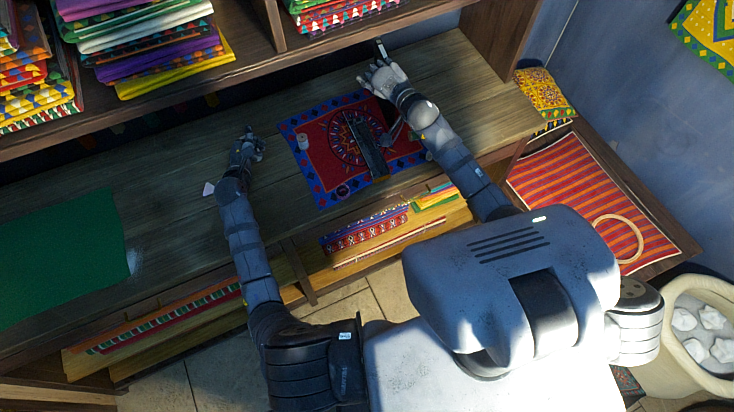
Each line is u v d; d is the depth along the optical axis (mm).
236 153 1040
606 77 1717
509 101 1352
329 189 1207
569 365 498
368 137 1285
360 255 1816
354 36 919
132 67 784
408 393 485
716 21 1239
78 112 811
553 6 1660
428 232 1959
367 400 569
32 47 698
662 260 1593
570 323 325
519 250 361
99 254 1120
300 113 1331
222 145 1278
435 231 1961
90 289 1076
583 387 487
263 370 606
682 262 1734
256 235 927
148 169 1240
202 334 1754
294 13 843
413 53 1449
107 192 1203
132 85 815
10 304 1061
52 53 775
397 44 1451
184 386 1771
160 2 727
